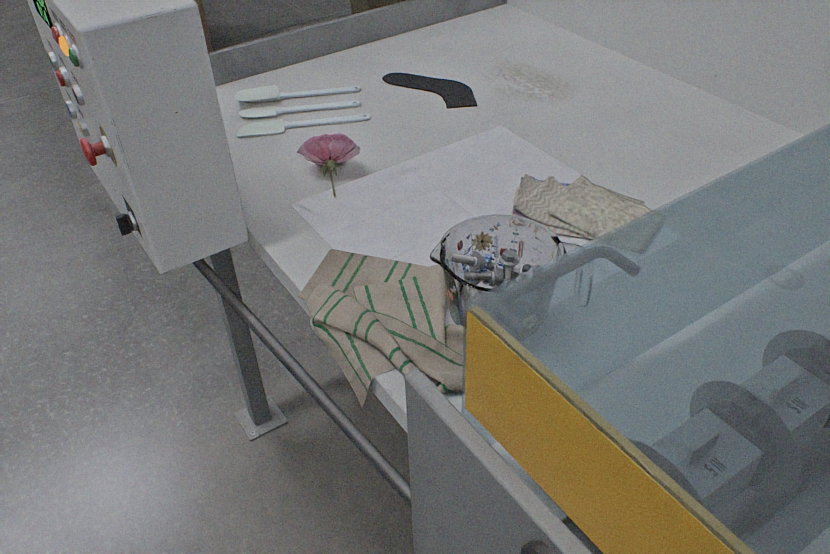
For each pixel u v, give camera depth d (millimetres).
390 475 944
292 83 1549
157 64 924
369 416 2120
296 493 1928
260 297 2534
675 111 1414
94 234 2842
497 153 1308
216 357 2317
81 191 3081
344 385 2214
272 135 1378
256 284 2588
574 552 603
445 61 1616
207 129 1011
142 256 2727
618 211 1130
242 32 4393
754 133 1342
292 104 1474
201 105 987
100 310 2501
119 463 2015
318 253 1097
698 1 1412
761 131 1347
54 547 1825
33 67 4070
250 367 1951
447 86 1513
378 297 1014
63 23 929
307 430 2087
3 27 4546
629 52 1604
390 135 1367
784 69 1318
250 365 1947
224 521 1870
